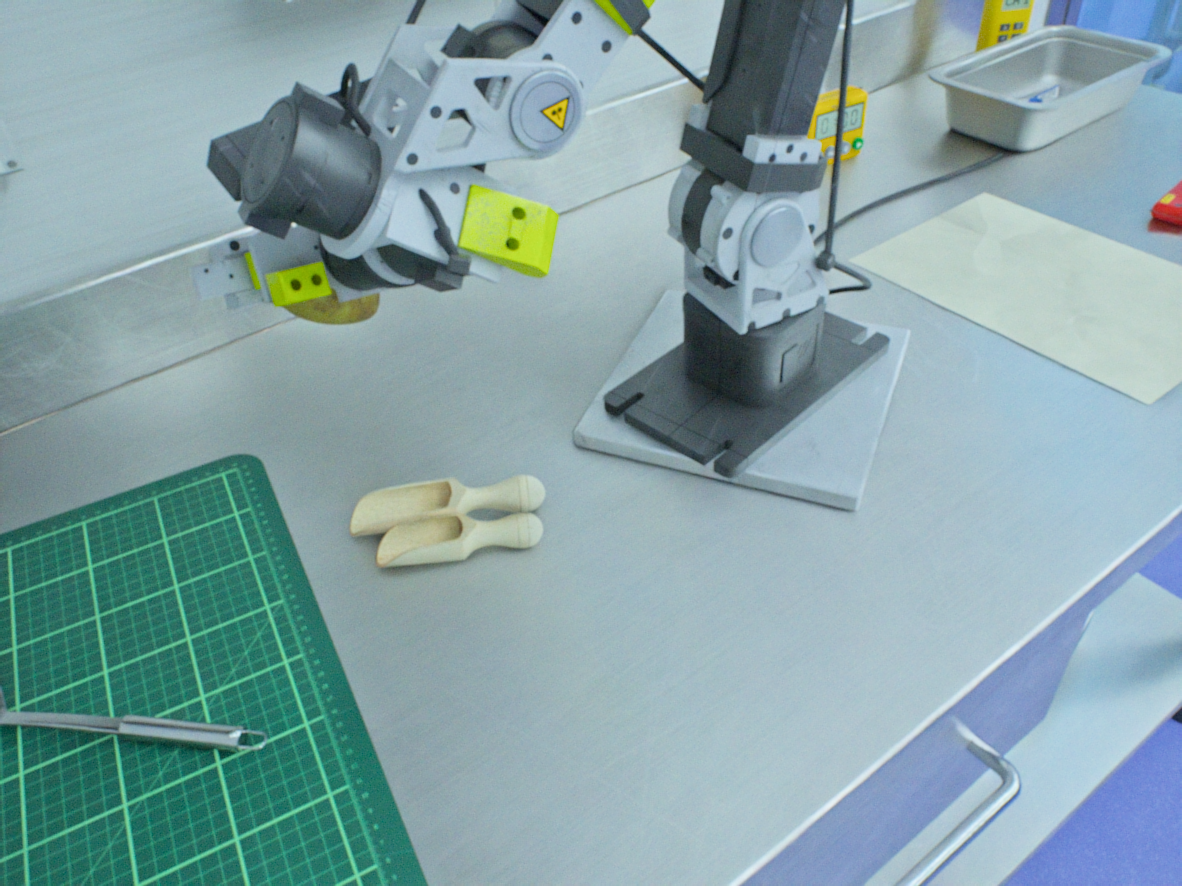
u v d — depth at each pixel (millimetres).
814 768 506
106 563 652
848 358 743
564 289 899
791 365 695
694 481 683
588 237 976
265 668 575
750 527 645
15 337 748
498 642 583
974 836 580
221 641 593
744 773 506
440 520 640
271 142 477
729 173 601
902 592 594
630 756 518
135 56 731
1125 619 1416
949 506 649
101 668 583
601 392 746
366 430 752
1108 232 919
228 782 517
